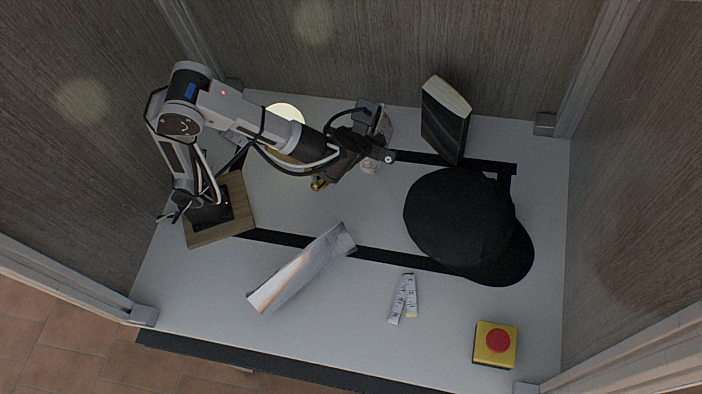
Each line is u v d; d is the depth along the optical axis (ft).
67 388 5.810
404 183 3.656
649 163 2.094
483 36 3.137
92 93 2.876
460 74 3.488
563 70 3.254
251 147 3.919
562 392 2.397
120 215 3.273
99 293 2.990
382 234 3.500
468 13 3.001
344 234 3.259
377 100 3.952
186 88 2.393
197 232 3.586
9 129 2.392
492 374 3.041
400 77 3.648
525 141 3.710
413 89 3.739
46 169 2.637
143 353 5.898
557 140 3.688
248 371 5.554
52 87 2.599
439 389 3.036
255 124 2.529
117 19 2.988
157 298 3.455
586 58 2.953
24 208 2.539
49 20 2.524
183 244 3.614
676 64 1.975
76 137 2.806
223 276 3.478
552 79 3.347
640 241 2.065
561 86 3.388
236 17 3.451
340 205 3.628
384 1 3.053
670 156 1.898
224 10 3.415
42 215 2.655
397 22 3.182
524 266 3.267
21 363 5.989
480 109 3.785
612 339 2.221
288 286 3.083
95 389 5.774
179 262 3.556
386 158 3.200
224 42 3.714
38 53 2.488
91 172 2.959
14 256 2.399
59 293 2.711
